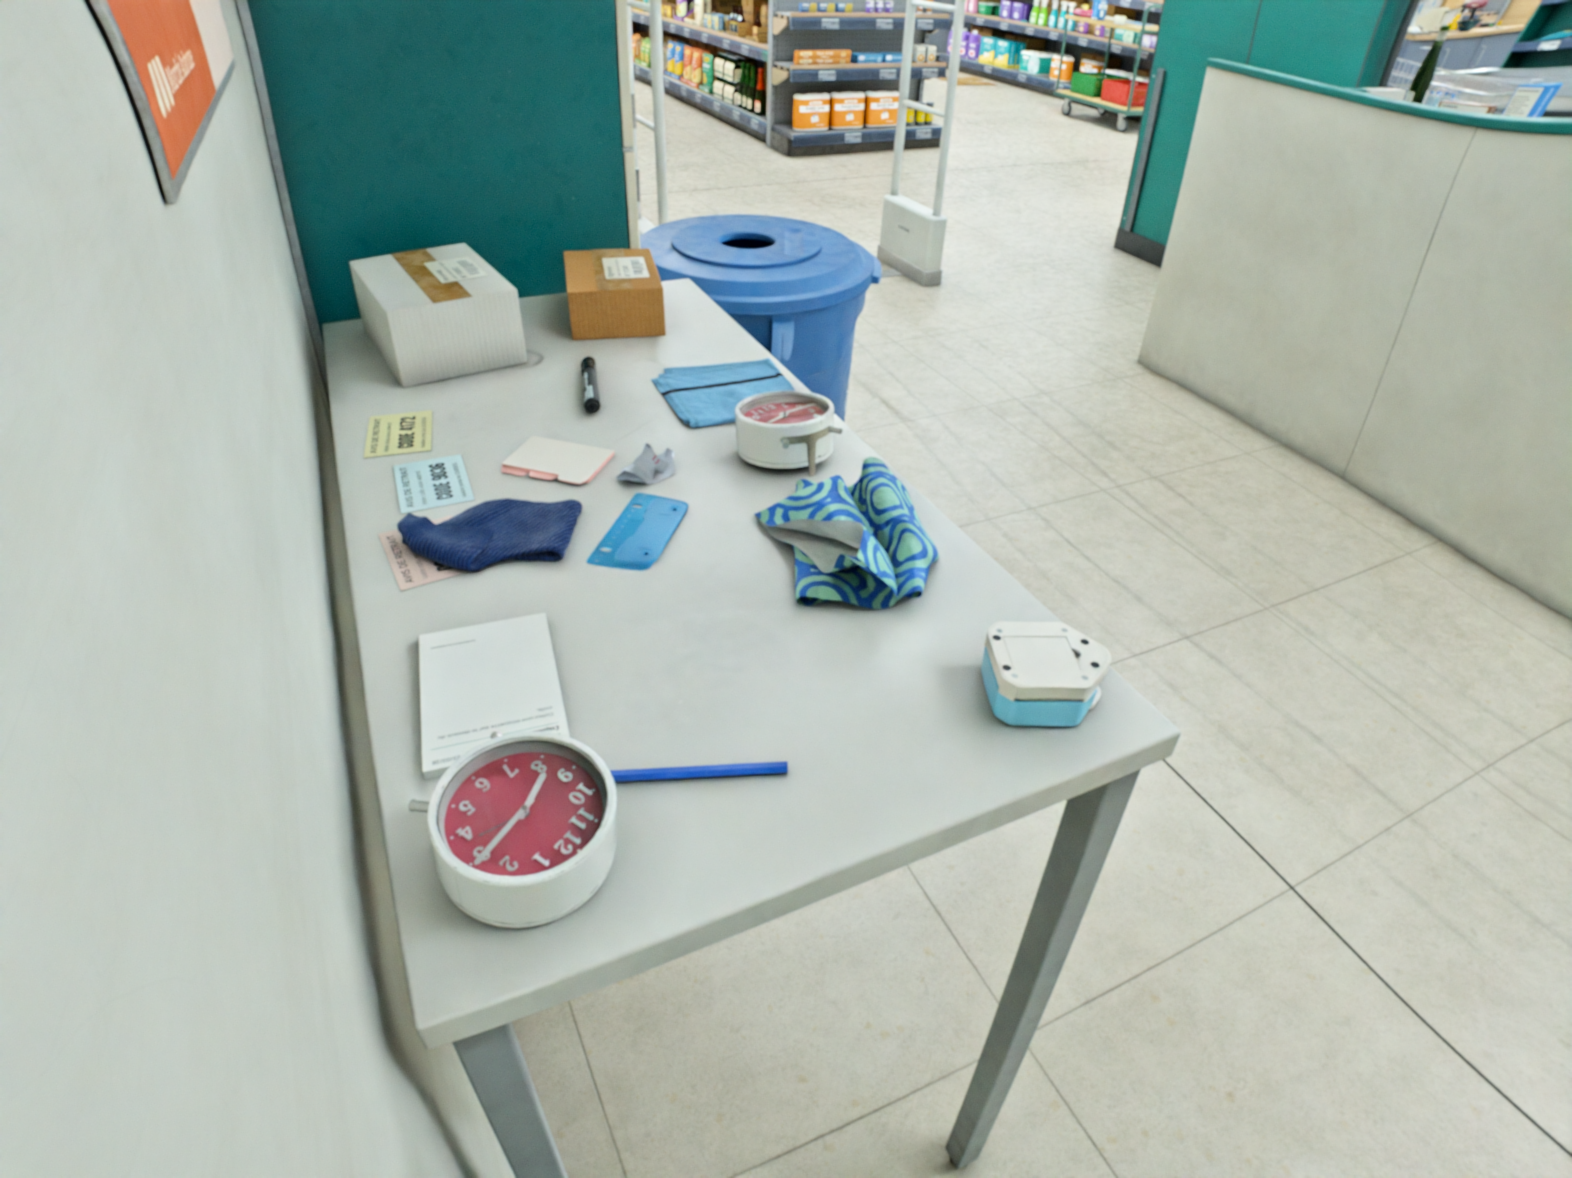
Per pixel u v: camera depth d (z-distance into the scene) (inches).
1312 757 71.31
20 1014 6.42
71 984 7.02
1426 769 70.19
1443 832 64.94
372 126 48.41
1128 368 133.39
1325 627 84.98
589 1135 47.22
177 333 16.53
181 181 18.37
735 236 82.53
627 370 46.74
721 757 25.59
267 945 12.75
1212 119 113.25
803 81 230.97
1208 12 148.92
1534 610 88.01
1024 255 176.80
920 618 30.96
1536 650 82.76
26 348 9.04
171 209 17.98
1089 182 230.00
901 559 32.38
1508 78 186.96
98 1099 7.13
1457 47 323.67
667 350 49.04
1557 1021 53.77
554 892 20.48
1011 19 362.41
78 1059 6.95
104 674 9.22
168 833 9.94
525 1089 23.07
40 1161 6.53
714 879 22.38
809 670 28.64
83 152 12.60
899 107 156.00
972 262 172.10
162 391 14.52
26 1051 6.44
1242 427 118.92
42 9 13.10
